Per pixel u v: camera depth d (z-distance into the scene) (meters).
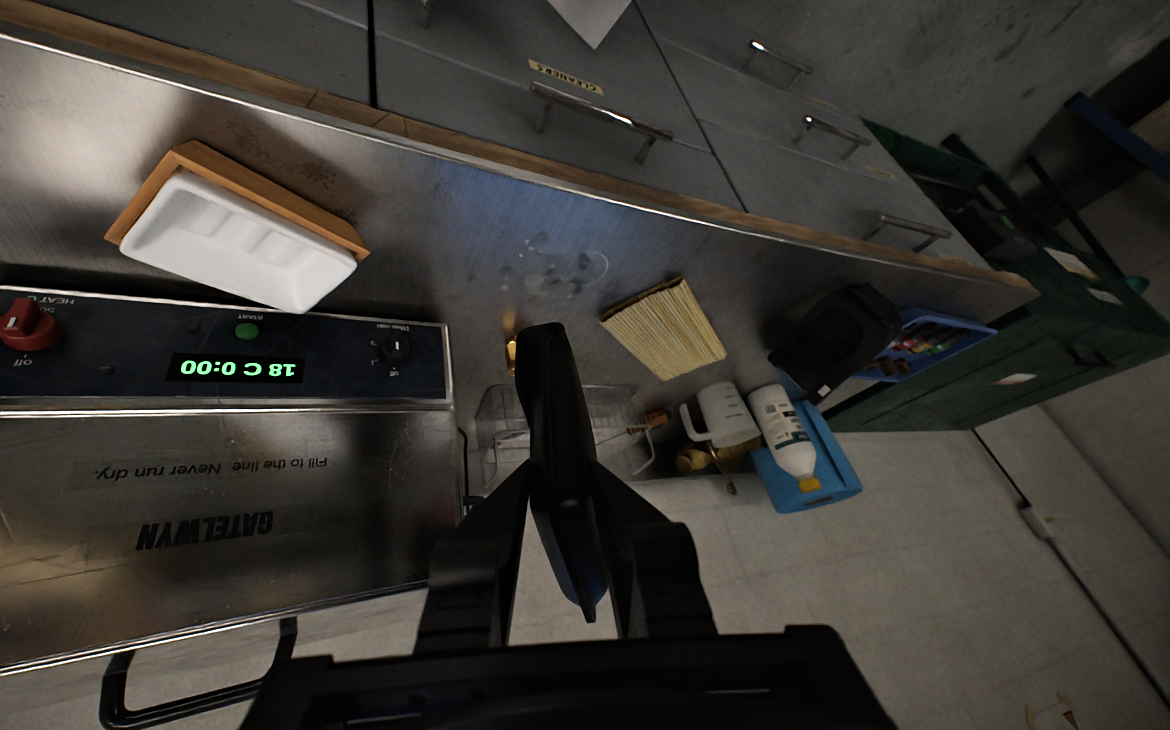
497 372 0.661
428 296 0.497
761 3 1.192
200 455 0.361
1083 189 2.049
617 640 0.129
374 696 0.116
